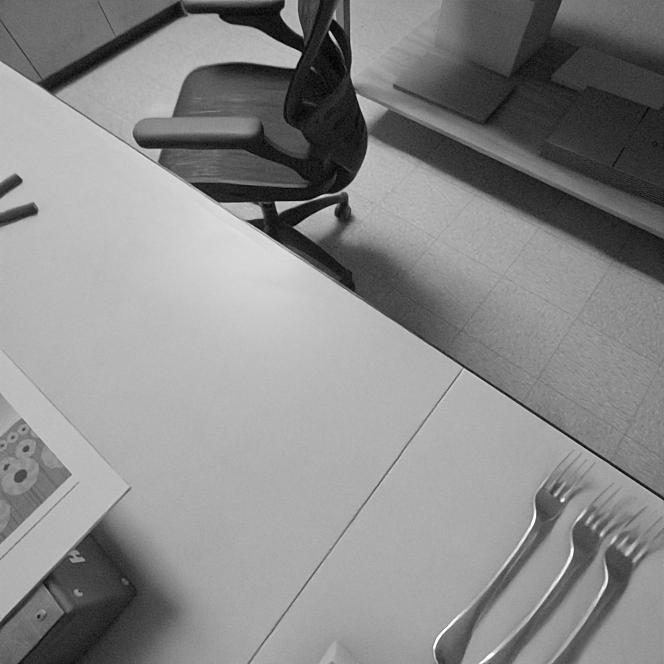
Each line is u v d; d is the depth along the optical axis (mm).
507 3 1467
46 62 1942
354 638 296
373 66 1715
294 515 333
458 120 1548
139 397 382
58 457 270
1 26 1748
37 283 444
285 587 311
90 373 395
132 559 323
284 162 898
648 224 1301
